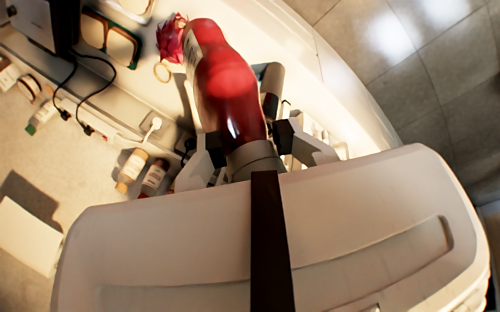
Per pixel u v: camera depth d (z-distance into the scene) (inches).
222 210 2.69
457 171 56.99
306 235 2.30
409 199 2.31
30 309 10.95
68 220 18.61
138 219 2.72
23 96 18.69
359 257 2.06
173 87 21.78
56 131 21.16
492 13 15.90
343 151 21.50
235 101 4.82
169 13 14.29
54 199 18.33
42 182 17.93
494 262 46.51
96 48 17.19
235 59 5.20
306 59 20.39
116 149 26.24
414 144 3.00
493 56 22.25
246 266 2.15
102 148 24.94
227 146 4.95
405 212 2.20
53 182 18.93
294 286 1.98
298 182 2.83
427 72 35.80
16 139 16.81
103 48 18.10
